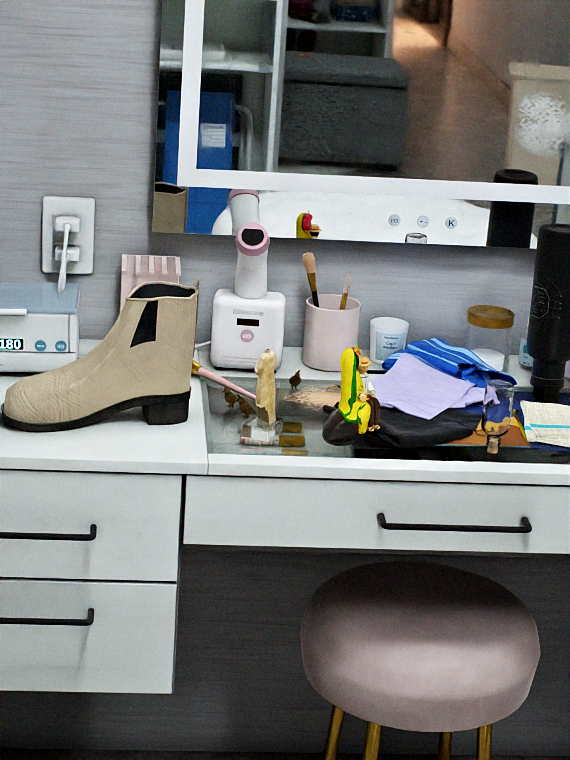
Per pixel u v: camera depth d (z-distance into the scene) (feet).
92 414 7.759
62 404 7.667
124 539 7.591
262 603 9.554
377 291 8.967
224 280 8.881
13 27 8.347
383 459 7.649
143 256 8.704
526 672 8.263
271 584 9.517
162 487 7.518
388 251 8.895
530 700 9.910
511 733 9.978
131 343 7.697
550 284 8.188
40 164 8.594
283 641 9.648
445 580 8.772
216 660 9.657
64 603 7.679
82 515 7.535
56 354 8.290
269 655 9.672
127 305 7.715
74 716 9.713
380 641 8.130
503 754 10.024
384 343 8.799
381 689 8.049
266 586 9.518
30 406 7.632
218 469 7.495
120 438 7.678
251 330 8.502
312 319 8.642
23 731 9.721
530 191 8.716
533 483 7.637
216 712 9.775
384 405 8.155
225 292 8.533
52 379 7.709
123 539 7.591
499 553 7.827
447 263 8.943
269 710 9.797
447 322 9.057
